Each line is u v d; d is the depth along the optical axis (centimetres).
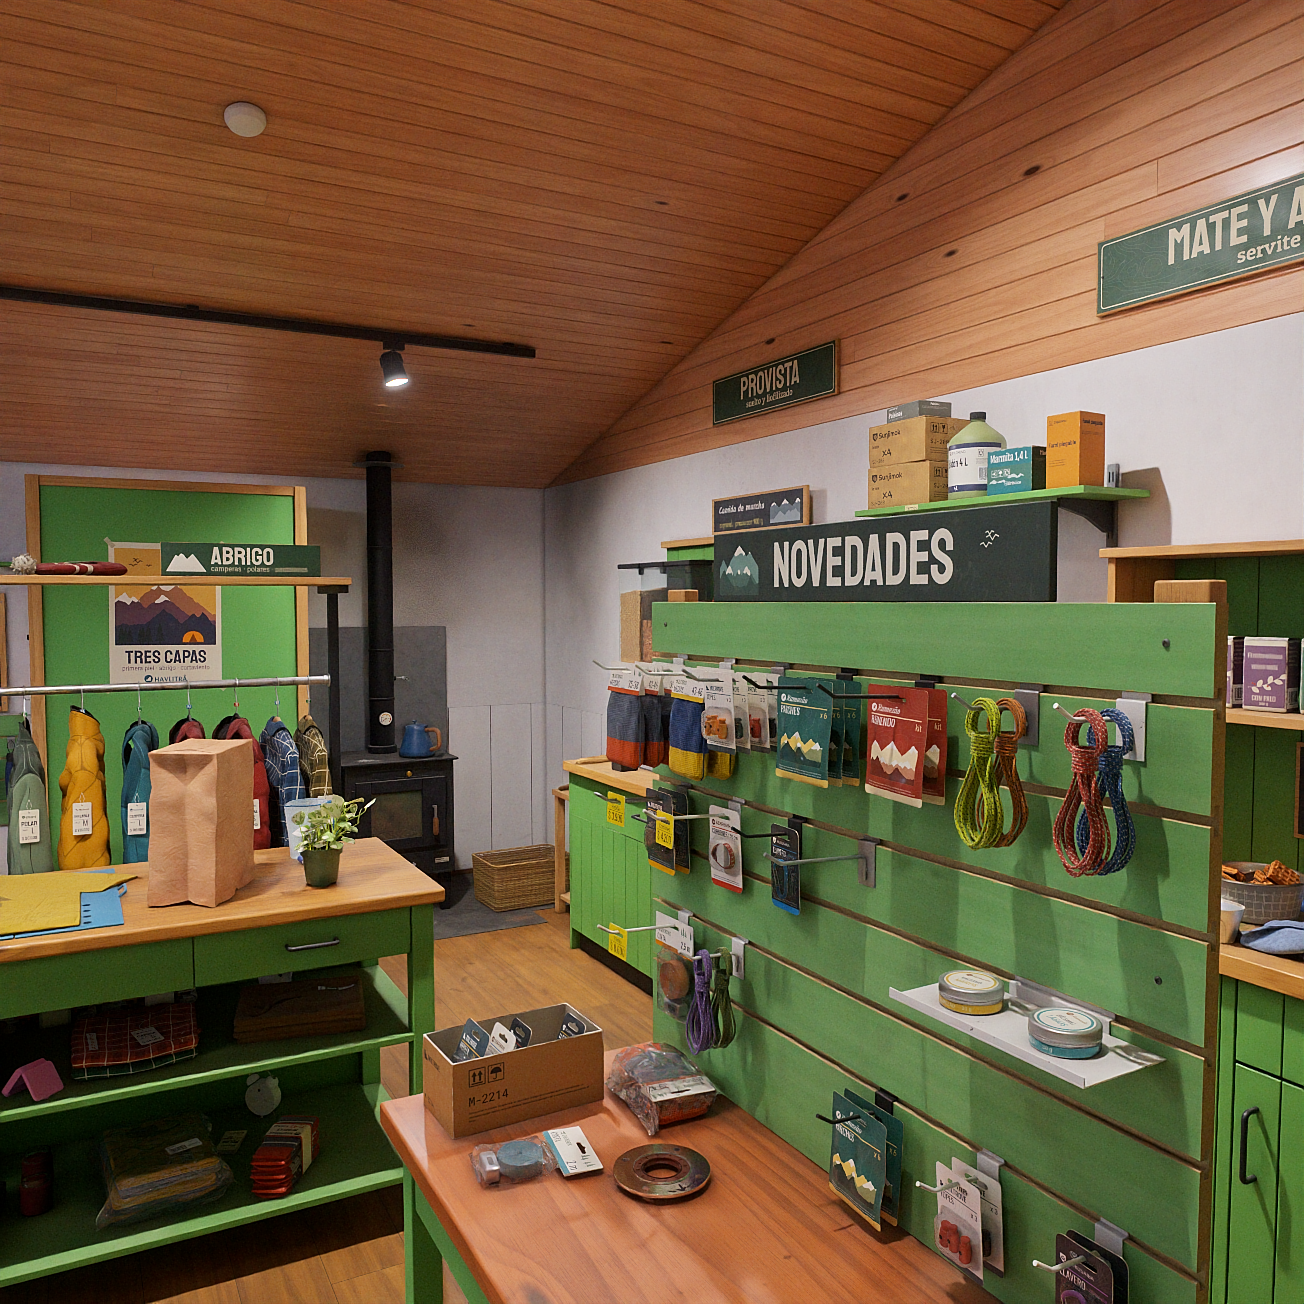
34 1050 249.6
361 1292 238.7
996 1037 96.4
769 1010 147.3
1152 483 274.3
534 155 328.0
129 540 425.2
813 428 397.7
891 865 124.6
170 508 432.0
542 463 581.8
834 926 134.3
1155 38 269.6
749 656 149.5
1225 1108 199.5
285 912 241.1
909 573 121.6
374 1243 257.1
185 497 434.5
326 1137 278.7
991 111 317.9
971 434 299.2
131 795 295.0
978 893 112.7
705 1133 147.1
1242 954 196.5
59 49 264.0
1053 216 299.2
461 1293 238.4
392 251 368.1
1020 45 307.0
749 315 432.5
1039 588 105.4
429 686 590.2
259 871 274.9
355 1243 257.1
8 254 341.2
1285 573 243.1
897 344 356.6
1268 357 246.7
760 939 148.8
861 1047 130.2
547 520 618.1
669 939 167.5
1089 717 92.2
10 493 492.8
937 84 319.2
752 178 353.8
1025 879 107.1
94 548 419.3
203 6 257.2
